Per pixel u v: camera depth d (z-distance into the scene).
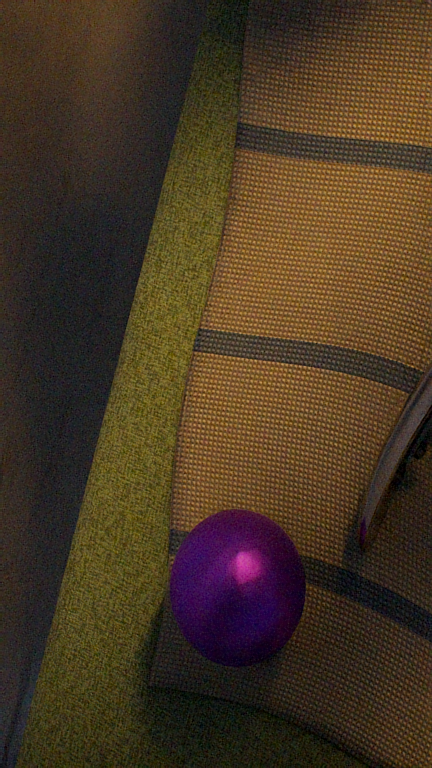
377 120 0.495
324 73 0.500
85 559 0.535
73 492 0.865
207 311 0.516
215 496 0.517
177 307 0.521
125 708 0.532
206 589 0.474
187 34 0.831
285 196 0.506
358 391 0.500
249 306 0.511
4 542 0.798
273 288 0.508
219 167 0.514
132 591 0.530
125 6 0.751
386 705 0.500
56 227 0.750
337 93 0.499
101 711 0.535
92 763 0.537
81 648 0.537
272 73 0.506
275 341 0.509
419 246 0.492
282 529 0.491
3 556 0.802
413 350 0.494
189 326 0.519
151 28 0.786
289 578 0.479
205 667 0.520
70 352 0.807
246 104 0.509
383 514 0.492
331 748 0.508
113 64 0.757
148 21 0.780
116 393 0.531
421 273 0.492
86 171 0.763
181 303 0.520
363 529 0.483
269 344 0.509
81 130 0.745
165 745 0.527
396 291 0.495
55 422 0.815
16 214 0.708
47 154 0.719
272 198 0.507
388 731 0.500
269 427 0.510
